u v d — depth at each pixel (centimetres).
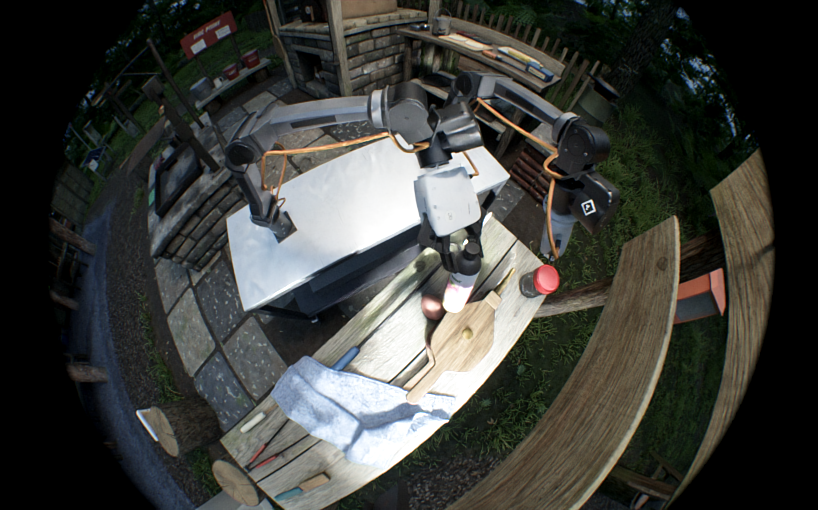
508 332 59.8
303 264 59.5
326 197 67.8
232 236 61.2
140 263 114.6
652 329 17.0
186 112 203.6
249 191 39.0
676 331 116.2
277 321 114.7
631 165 194.4
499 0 240.5
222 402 89.1
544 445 19.3
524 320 61.2
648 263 25.3
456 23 120.4
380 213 66.5
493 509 13.9
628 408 12.6
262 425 44.3
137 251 118.3
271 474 37.1
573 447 15.1
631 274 29.0
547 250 36.4
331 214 65.6
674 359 103.7
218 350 102.5
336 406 48.9
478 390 107.2
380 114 24.4
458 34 118.1
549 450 17.8
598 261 140.5
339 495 37.3
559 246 30.5
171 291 111.1
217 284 118.5
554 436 19.4
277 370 103.9
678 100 350.9
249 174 35.1
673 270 17.9
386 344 57.4
